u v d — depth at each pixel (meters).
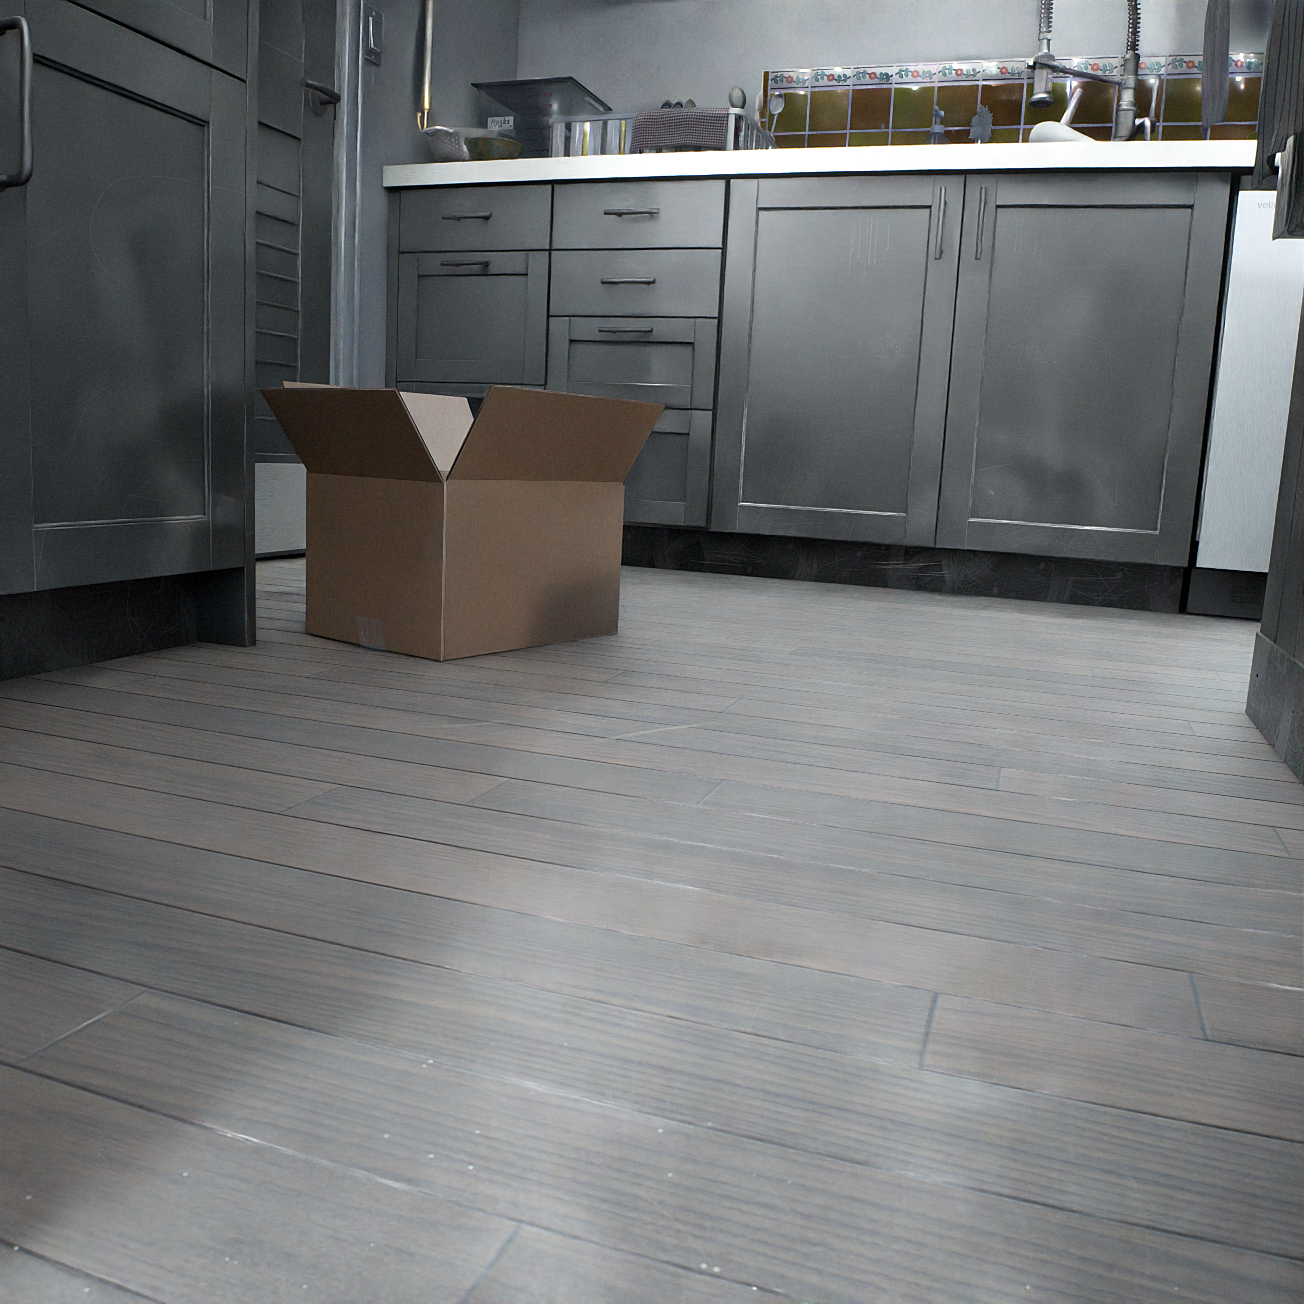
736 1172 0.430
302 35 2.387
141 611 1.369
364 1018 0.532
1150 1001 0.588
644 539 2.737
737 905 0.694
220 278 1.335
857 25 2.966
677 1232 0.394
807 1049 0.525
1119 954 0.646
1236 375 2.202
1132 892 0.745
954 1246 0.393
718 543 2.678
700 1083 0.492
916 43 2.925
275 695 1.193
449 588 1.416
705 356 2.548
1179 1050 0.537
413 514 1.421
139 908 0.640
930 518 2.437
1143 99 2.760
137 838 0.751
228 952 0.592
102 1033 0.503
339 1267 0.367
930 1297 0.367
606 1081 0.490
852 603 2.249
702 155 2.460
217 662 1.350
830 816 0.879
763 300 2.494
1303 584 1.129
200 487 1.353
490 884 0.707
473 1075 0.489
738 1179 0.426
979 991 0.592
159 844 0.742
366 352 2.741
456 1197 0.407
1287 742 1.109
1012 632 1.955
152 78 1.198
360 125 2.586
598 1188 0.417
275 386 2.448
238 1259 0.368
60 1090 0.457
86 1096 0.454
